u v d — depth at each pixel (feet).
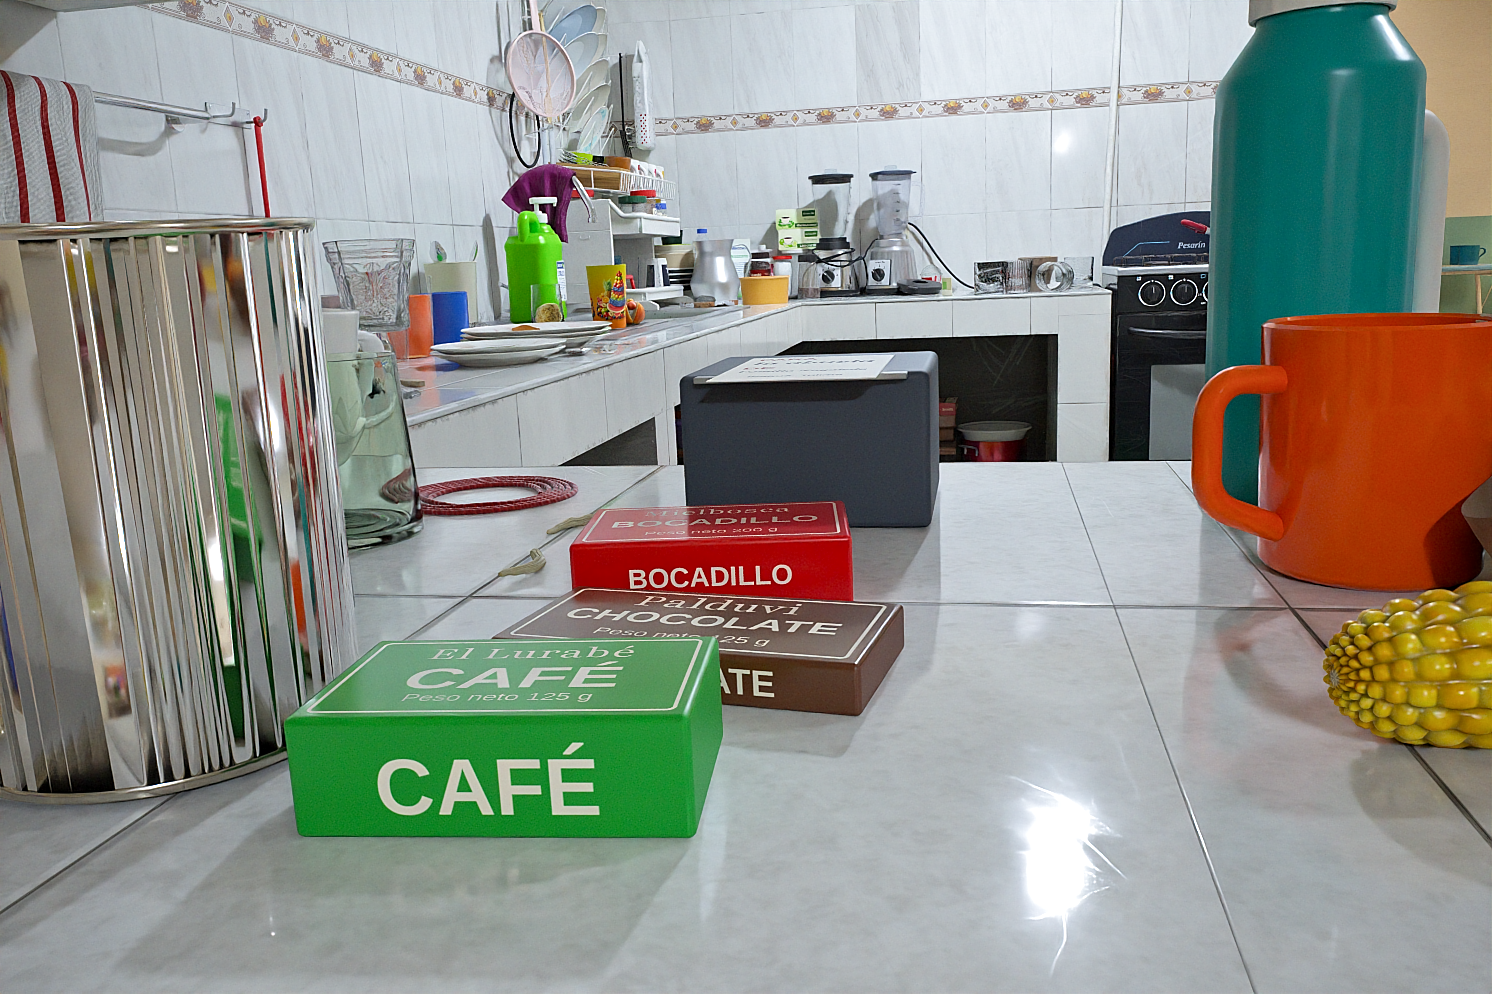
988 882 0.799
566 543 1.834
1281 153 1.743
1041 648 1.258
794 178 12.536
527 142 10.743
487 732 0.871
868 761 0.997
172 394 0.922
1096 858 0.823
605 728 0.861
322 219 7.406
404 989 0.708
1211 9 11.441
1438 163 1.906
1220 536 1.697
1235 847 0.830
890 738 1.043
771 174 12.574
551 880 0.827
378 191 8.093
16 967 0.749
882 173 11.782
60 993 0.720
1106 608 1.386
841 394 1.805
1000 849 0.842
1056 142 11.957
